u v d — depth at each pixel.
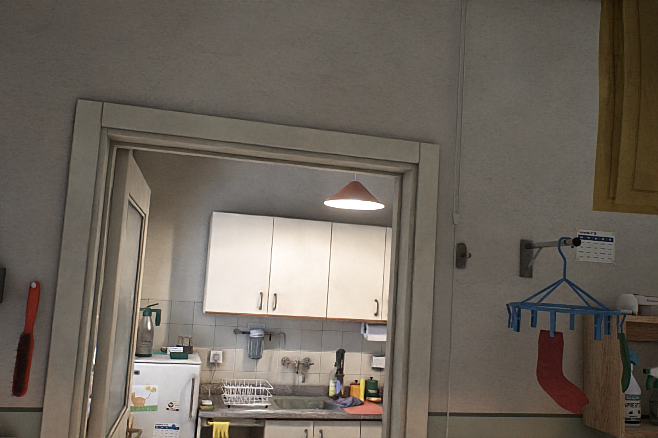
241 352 4.222
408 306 1.857
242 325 4.240
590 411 1.938
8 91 1.632
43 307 1.606
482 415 1.888
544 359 1.626
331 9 1.884
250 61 1.805
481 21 2.012
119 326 2.128
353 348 4.423
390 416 1.893
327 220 4.460
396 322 1.913
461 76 1.975
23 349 1.497
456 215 1.885
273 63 1.822
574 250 2.022
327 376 4.357
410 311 1.857
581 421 1.972
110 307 1.797
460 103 1.966
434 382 1.858
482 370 1.901
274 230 4.053
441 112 1.946
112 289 1.803
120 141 1.767
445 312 1.888
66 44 1.679
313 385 4.313
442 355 1.873
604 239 2.054
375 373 4.447
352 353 4.418
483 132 1.977
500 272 1.947
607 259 2.050
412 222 1.885
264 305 3.992
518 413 1.919
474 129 1.970
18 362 1.489
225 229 3.973
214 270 3.932
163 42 1.746
